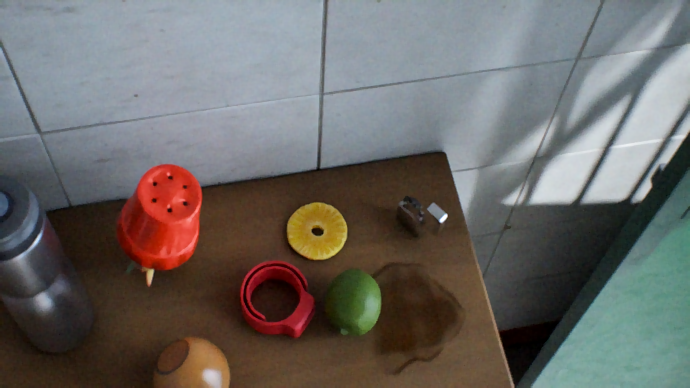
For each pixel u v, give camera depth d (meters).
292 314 0.924
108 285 0.959
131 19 0.775
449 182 1.051
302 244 0.989
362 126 0.997
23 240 0.718
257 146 0.987
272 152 1.003
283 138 0.984
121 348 0.924
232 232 1.000
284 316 0.952
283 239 1.000
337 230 1.000
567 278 1.542
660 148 1.197
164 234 0.855
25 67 0.798
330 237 0.995
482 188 1.187
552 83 1.004
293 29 0.832
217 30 0.810
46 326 0.842
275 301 0.961
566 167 1.186
